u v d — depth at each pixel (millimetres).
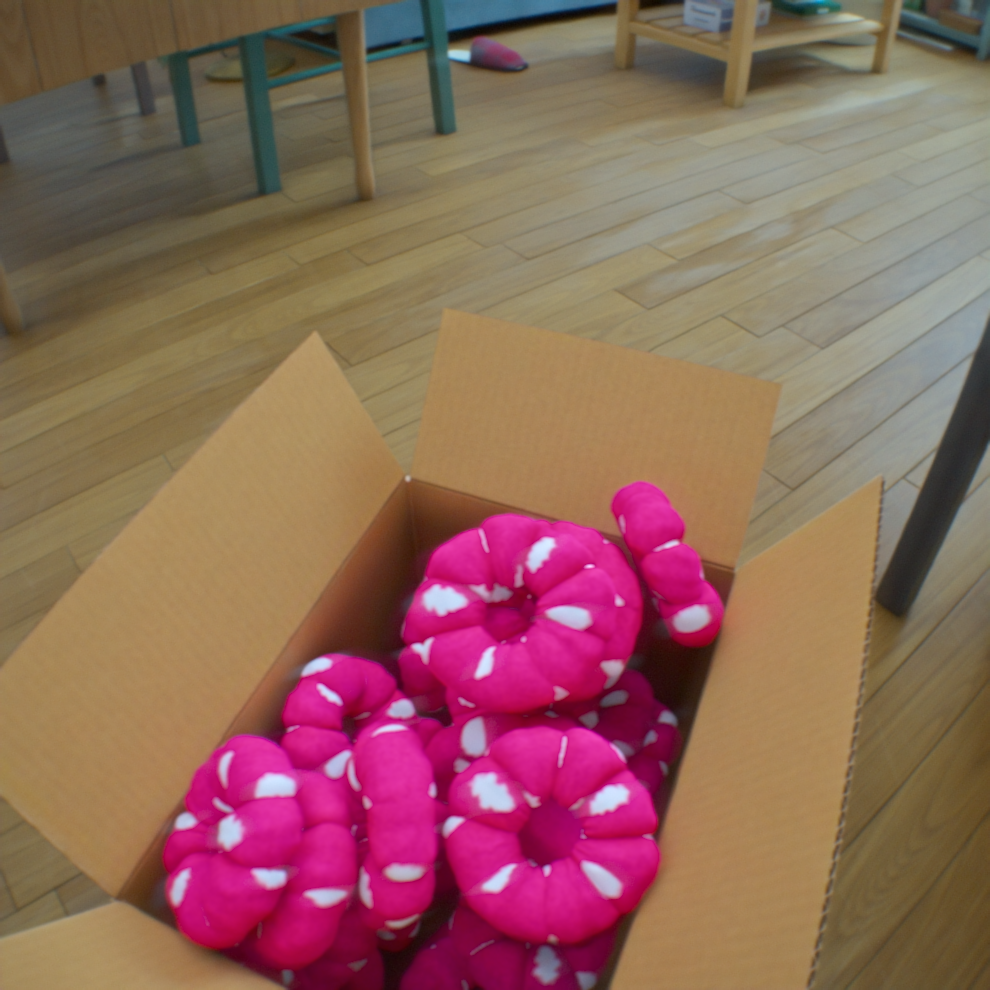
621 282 1306
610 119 1855
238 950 474
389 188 1565
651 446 594
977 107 2118
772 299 1277
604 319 1227
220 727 481
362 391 1100
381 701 562
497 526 476
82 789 402
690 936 360
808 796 358
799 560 509
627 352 592
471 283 1300
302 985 457
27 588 852
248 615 509
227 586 499
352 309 1247
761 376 1129
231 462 512
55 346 1191
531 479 622
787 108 1967
